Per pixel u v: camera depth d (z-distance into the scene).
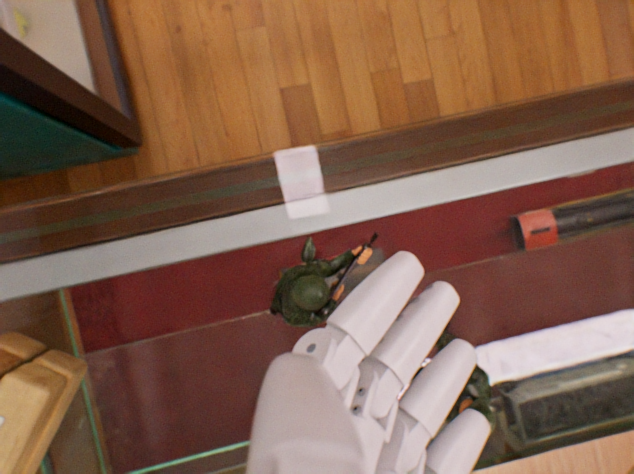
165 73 1.160
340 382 0.109
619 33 1.259
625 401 0.647
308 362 0.069
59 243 0.248
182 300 0.881
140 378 0.878
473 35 1.224
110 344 0.872
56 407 0.218
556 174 0.279
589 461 0.262
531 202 0.936
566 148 0.279
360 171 0.261
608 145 0.281
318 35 1.190
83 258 0.257
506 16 1.231
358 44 1.199
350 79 1.200
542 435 0.649
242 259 0.889
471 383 0.182
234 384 0.893
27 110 0.683
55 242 0.248
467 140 0.266
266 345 0.897
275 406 0.055
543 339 0.908
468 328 0.930
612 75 1.261
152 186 0.251
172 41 1.159
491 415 0.168
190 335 0.884
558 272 0.944
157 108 1.160
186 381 0.885
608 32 1.256
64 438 1.159
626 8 1.259
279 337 0.898
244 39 1.174
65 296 0.867
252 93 1.179
